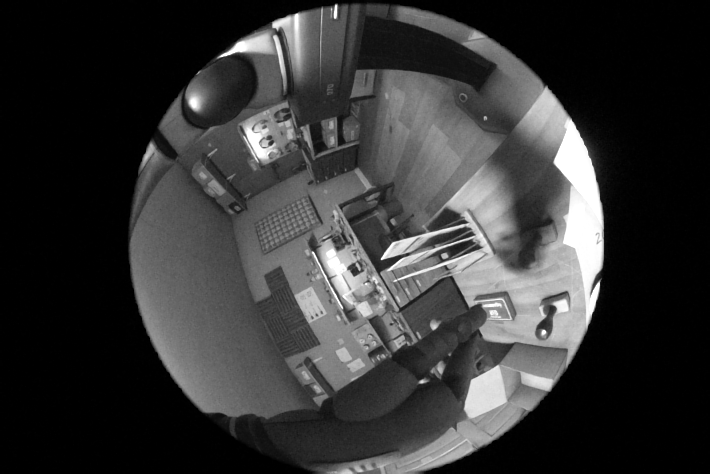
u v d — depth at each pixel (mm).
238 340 1152
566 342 83
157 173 74
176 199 891
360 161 2549
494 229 215
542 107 56
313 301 2037
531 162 112
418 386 55
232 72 72
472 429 648
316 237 2312
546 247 130
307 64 97
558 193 92
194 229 1166
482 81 351
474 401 200
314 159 2060
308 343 1829
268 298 1946
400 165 1700
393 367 61
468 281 329
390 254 300
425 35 160
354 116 1921
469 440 504
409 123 1219
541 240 124
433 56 239
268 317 1851
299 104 158
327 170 2383
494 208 200
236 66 71
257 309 1896
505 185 164
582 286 70
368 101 1477
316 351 1826
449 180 1204
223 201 1806
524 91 223
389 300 1596
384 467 511
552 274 126
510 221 180
